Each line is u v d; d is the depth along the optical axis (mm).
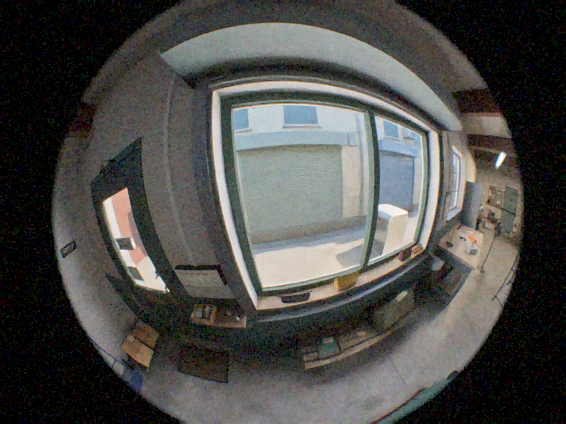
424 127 615
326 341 748
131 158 339
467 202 1006
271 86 448
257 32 129
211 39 107
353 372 537
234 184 612
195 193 476
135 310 631
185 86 310
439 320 530
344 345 678
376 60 200
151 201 436
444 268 1078
